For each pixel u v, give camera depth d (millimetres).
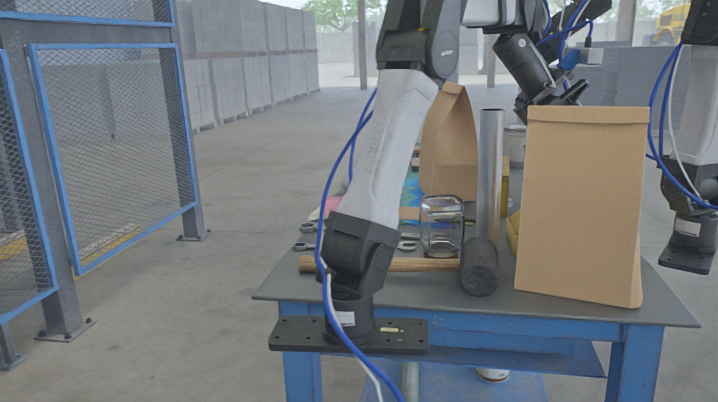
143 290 2638
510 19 755
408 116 617
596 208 681
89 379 1928
